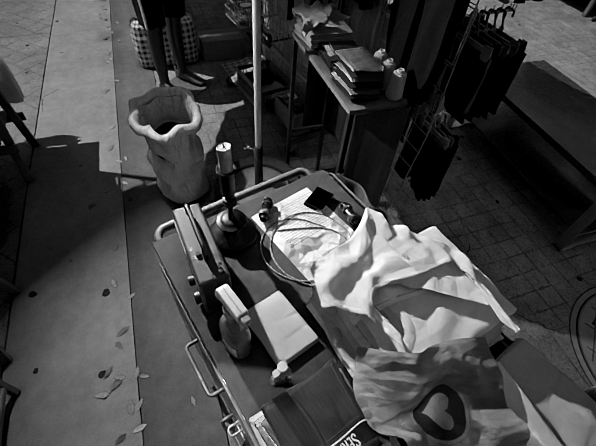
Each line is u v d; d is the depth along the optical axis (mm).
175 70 2832
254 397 755
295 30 1577
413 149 1737
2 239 1852
